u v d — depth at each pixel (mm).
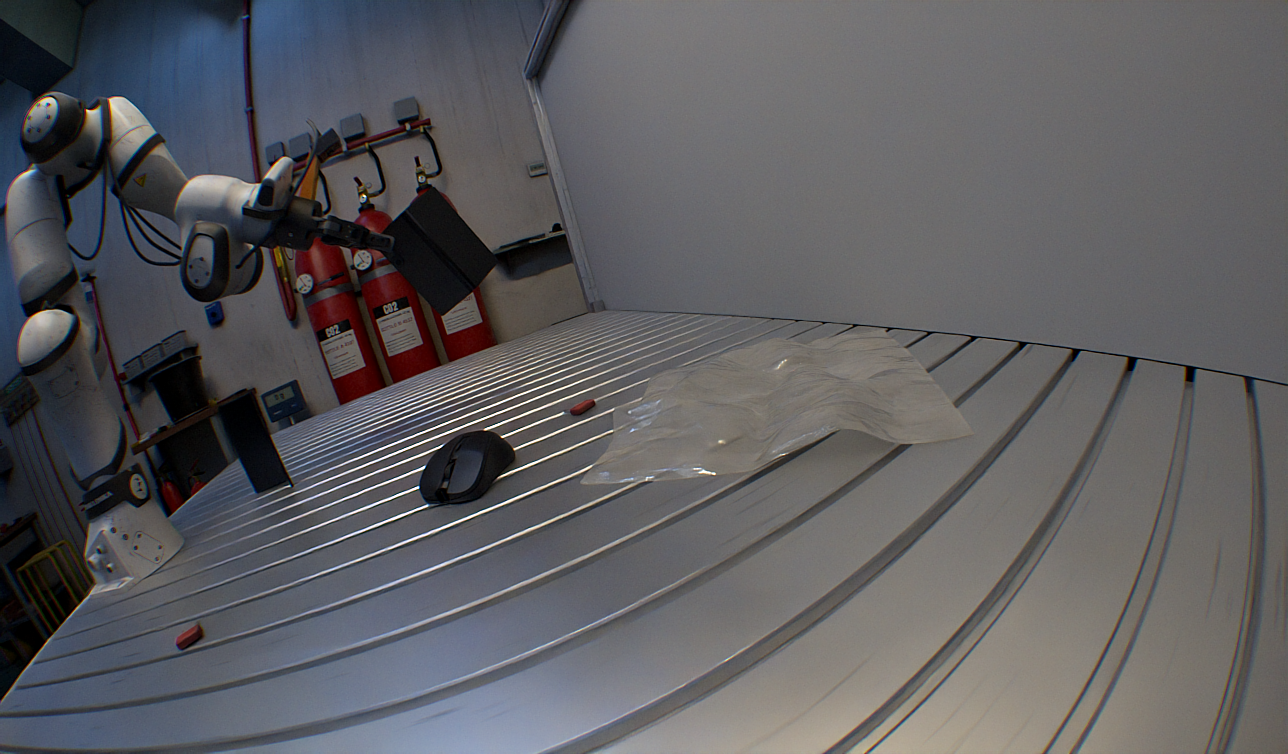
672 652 170
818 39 411
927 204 393
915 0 287
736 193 676
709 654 164
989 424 250
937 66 309
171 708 123
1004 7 218
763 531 234
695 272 886
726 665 157
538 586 244
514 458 432
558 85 1160
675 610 195
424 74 1950
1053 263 289
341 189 1893
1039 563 138
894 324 496
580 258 1477
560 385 670
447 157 2104
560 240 2438
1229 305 141
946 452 241
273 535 376
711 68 594
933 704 106
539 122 1334
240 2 1300
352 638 207
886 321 506
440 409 747
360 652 202
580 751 136
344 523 373
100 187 1116
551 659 179
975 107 297
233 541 378
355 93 1810
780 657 152
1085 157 224
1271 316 104
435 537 314
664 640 178
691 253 872
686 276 925
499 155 2218
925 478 227
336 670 179
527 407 603
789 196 576
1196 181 140
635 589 216
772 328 654
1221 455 110
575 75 1031
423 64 1933
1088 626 98
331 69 1712
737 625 175
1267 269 100
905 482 231
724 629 175
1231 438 112
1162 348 208
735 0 482
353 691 164
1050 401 242
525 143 2263
